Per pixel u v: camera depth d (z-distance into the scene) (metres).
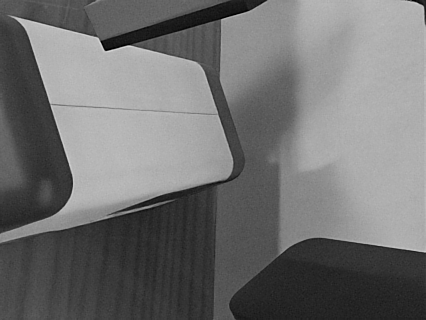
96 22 0.097
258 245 0.380
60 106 0.144
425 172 0.297
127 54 0.182
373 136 0.326
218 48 0.298
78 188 0.142
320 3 0.381
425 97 0.306
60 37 0.154
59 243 0.233
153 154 0.177
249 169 0.402
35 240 0.228
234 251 0.397
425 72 0.309
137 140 0.171
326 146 0.352
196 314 0.257
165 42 0.282
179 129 0.197
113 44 0.096
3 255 0.221
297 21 0.395
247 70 0.426
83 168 0.144
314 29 0.380
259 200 0.388
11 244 0.223
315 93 0.368
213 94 0.233
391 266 0.105
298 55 0.387
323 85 0.364
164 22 0.084
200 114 0.216
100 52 0.168
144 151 0.172
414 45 0.318
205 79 0.231
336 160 0.343
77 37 0.162
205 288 0.262
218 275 0.405
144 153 0.172
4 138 0.132
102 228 0.243
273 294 0.112
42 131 0.136
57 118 0.142
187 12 0.080
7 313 0.217
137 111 0.176
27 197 0.132
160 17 0.084
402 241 0.299
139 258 0.249
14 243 0.224
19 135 0.132
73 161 0.142
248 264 0.384
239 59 0.436
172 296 0.253
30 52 0.141
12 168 0.132
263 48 0.417
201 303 0.259
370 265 0.107
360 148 0.332
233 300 0.116
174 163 0.186
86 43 0.164
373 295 0.100
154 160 0.176
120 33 0.093
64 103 0.146
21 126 0.133
